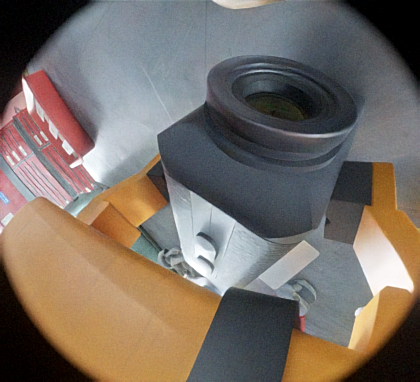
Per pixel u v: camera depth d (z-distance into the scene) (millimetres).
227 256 67
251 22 81
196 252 91
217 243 65
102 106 232
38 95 279
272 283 186
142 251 684
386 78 65
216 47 99
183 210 63
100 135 307
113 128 255
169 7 97
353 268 149
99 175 539
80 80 222
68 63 212
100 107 237
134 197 82
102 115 250
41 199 84
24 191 1578
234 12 82
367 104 75
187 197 54
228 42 94
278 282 183
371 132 81
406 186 85
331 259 159
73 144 325
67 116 316
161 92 150
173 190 57
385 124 76
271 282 186
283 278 180
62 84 269
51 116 297
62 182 1806
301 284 207
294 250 168
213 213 51
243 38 88
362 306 176
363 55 65
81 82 224
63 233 55
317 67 78
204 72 115
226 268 78
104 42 148
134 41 129
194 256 99
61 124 310
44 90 286
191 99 136
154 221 482
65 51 197
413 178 81
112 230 74
